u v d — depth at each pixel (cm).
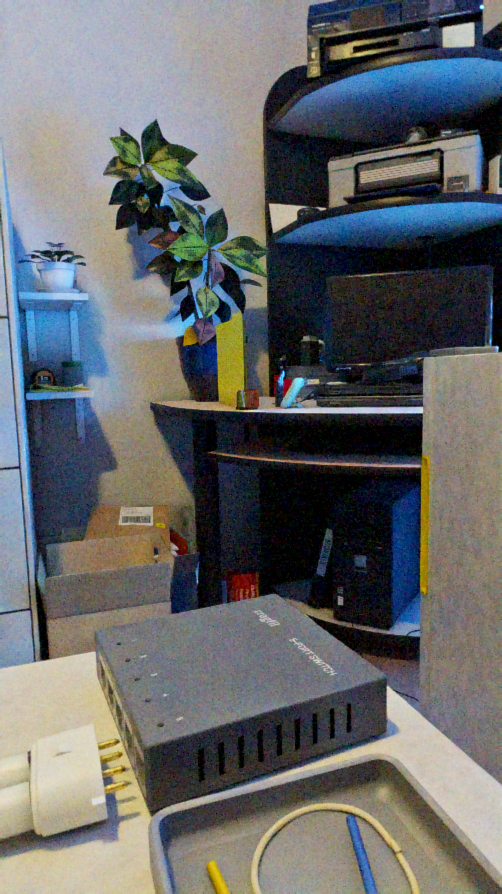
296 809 19.2
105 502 197.8
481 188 167.5
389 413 122.0
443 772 21.5
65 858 18.2
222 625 28.4
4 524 122.5
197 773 20.2
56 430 189.9
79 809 18.5
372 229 184.9
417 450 143.1
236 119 199.7
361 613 170.9
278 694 22.2
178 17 189.6
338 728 22.6
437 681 81.3
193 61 192.7
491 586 62.5
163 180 193.3
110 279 190.8
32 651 127.3
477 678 67.0
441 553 78.3
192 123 194.7
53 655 127.8
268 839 18.0
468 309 171.1
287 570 208.3
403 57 153.9
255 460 143.8
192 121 194.6
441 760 22.2
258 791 18.7
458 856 16.7
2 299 117.9
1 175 115.6
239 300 186.7
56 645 127.8
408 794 19.0
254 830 18.5
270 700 21.8
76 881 17.3
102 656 26.3
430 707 84.8
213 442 178.7
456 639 73.5
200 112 195.2
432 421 81.2
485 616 64.3
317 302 208.2
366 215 167.6
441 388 76.7
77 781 18.8
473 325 171.1
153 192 174.4
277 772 21.8
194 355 181.9
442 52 151.9
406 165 167.3
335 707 22.4
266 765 21.4
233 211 202.6
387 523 163.7
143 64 187.4
